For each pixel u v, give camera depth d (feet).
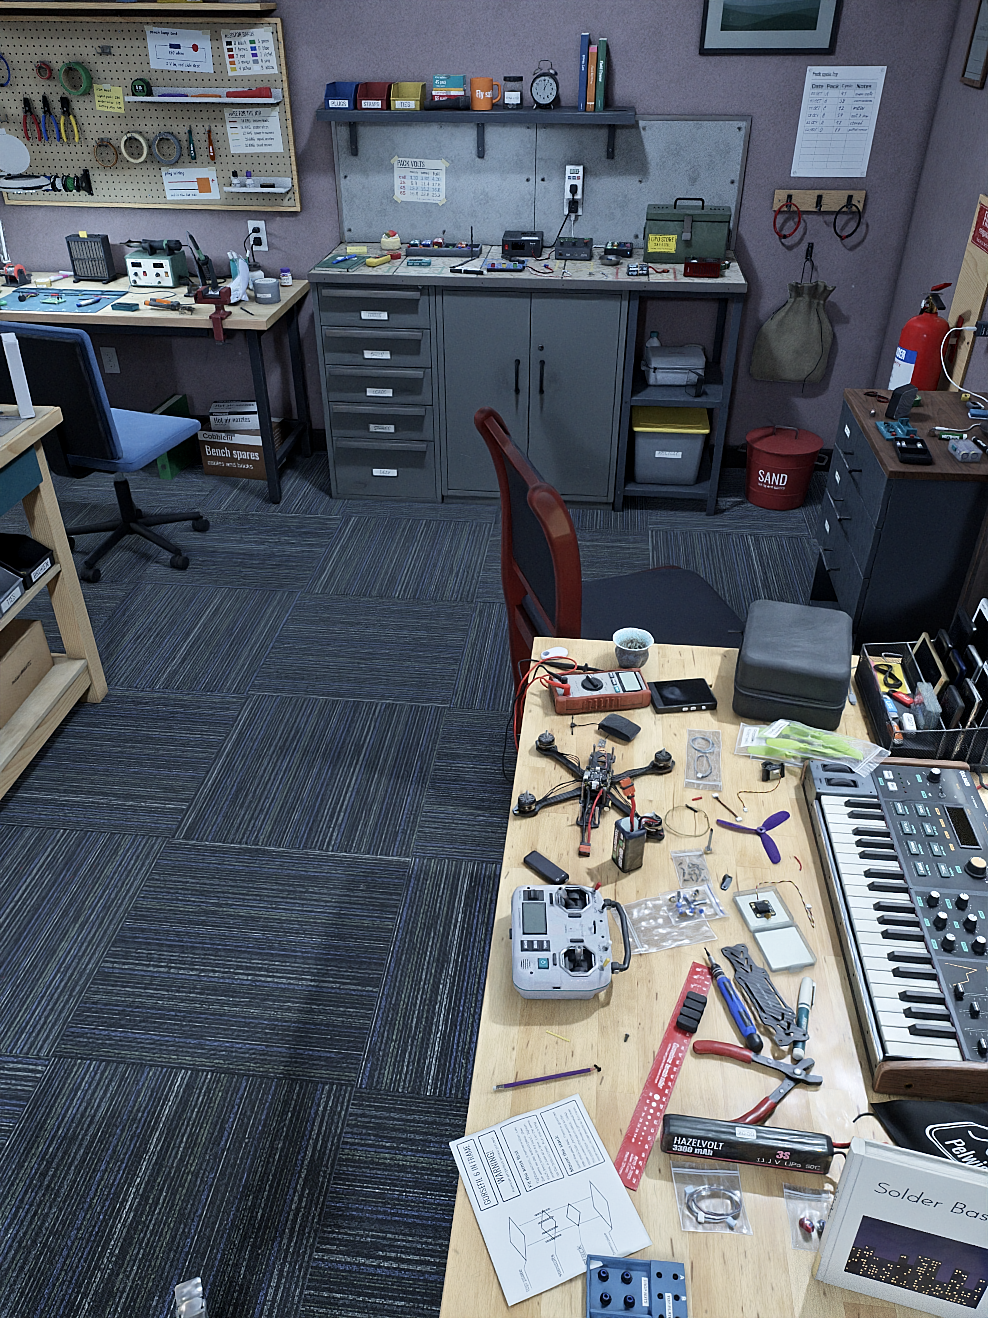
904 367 10.395
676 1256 3.163
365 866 7.824
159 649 10.412
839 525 9.384
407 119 11.662
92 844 8.039
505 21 11.659
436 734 9.209
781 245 12.653
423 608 11.089
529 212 12.743
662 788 5.002
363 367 12.408
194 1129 6.032
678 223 11.838
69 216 13.459
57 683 9.001
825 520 9.958
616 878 4.496
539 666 5.637
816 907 4.353
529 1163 3.396
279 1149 5.926
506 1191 3.325
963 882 4.229
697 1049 3.738
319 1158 5.879
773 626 5.512
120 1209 5.644
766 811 4.861
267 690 9.796
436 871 7.777
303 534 12.606
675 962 4.109
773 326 13.014
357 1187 5.737
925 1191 2.716
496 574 11.730
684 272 11.508
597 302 11.668
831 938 4.212
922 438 8.437
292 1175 5.797
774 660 5.243
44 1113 6.125
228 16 11.953
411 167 12.607
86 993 6.849
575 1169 3.388
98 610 11.070
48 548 8.668
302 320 13.878
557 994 3.876
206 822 8.245
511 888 4.448
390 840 8.062
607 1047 3.781
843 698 5.229
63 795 8.529
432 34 11.814
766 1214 3.270
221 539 12.495
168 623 10.839
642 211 12.587
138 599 11.268
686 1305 3.015
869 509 8.403
